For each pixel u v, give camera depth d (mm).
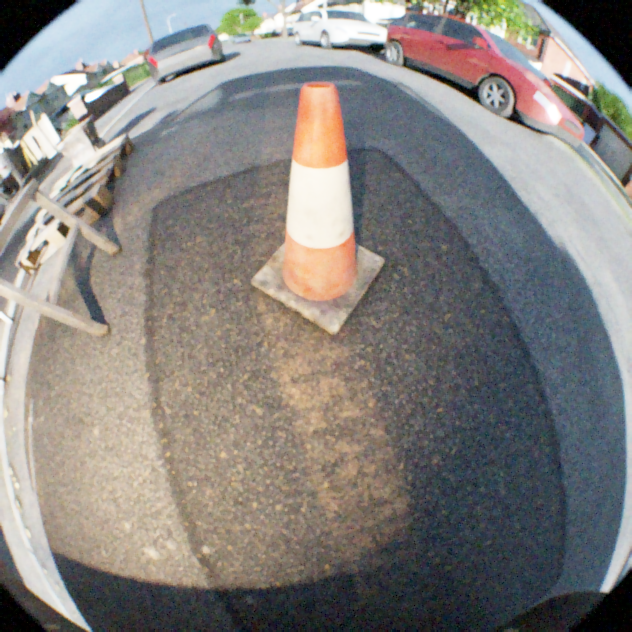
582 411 477
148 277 727
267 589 377
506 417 517
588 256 745
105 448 515
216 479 499
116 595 285
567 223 835
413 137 1048
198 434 541
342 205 410
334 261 524
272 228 773
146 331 651
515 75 949
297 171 355
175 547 416
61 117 3686
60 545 323
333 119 267
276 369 599
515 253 725
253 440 536
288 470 508
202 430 545
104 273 755
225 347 625
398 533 432
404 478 487
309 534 445
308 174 348
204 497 480
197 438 537
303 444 531
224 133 1121
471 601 289
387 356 601
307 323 642
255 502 478
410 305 652
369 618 320
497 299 652
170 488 485
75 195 841
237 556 418
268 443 533
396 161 929
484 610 251
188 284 705
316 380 586
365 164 913
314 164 330
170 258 751
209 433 542
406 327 628
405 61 2318
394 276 688
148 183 971
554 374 544
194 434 541
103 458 502
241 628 304
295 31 4132
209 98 1576
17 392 564
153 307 681
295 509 471
